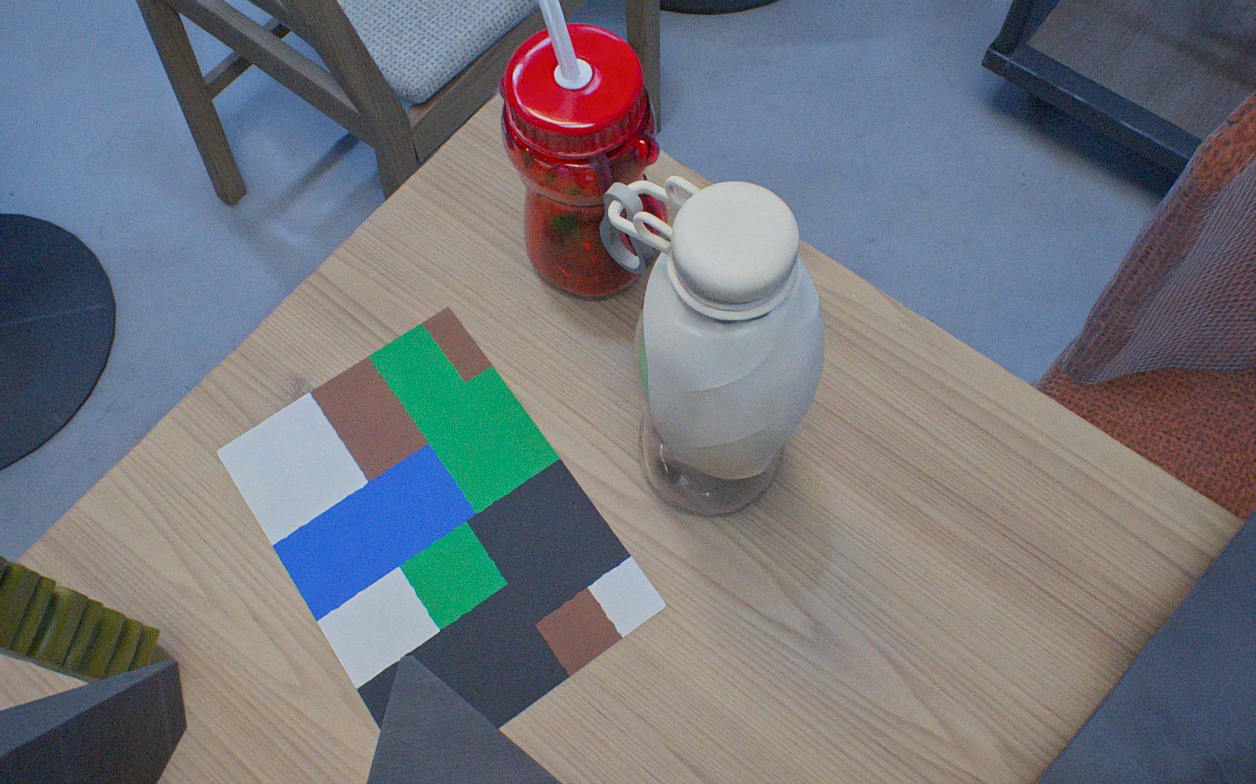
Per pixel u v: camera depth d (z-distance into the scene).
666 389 0.427
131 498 0.576
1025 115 1.585
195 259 1.521
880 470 0.572
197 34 1.687
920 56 1.634
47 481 1.392
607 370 0.599
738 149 1.573
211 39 1.682
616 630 0.541
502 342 0.608
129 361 1.459
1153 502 0.561
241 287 1.501
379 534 0.564
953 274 1.481
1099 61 1.415
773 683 0.529
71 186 1.577
